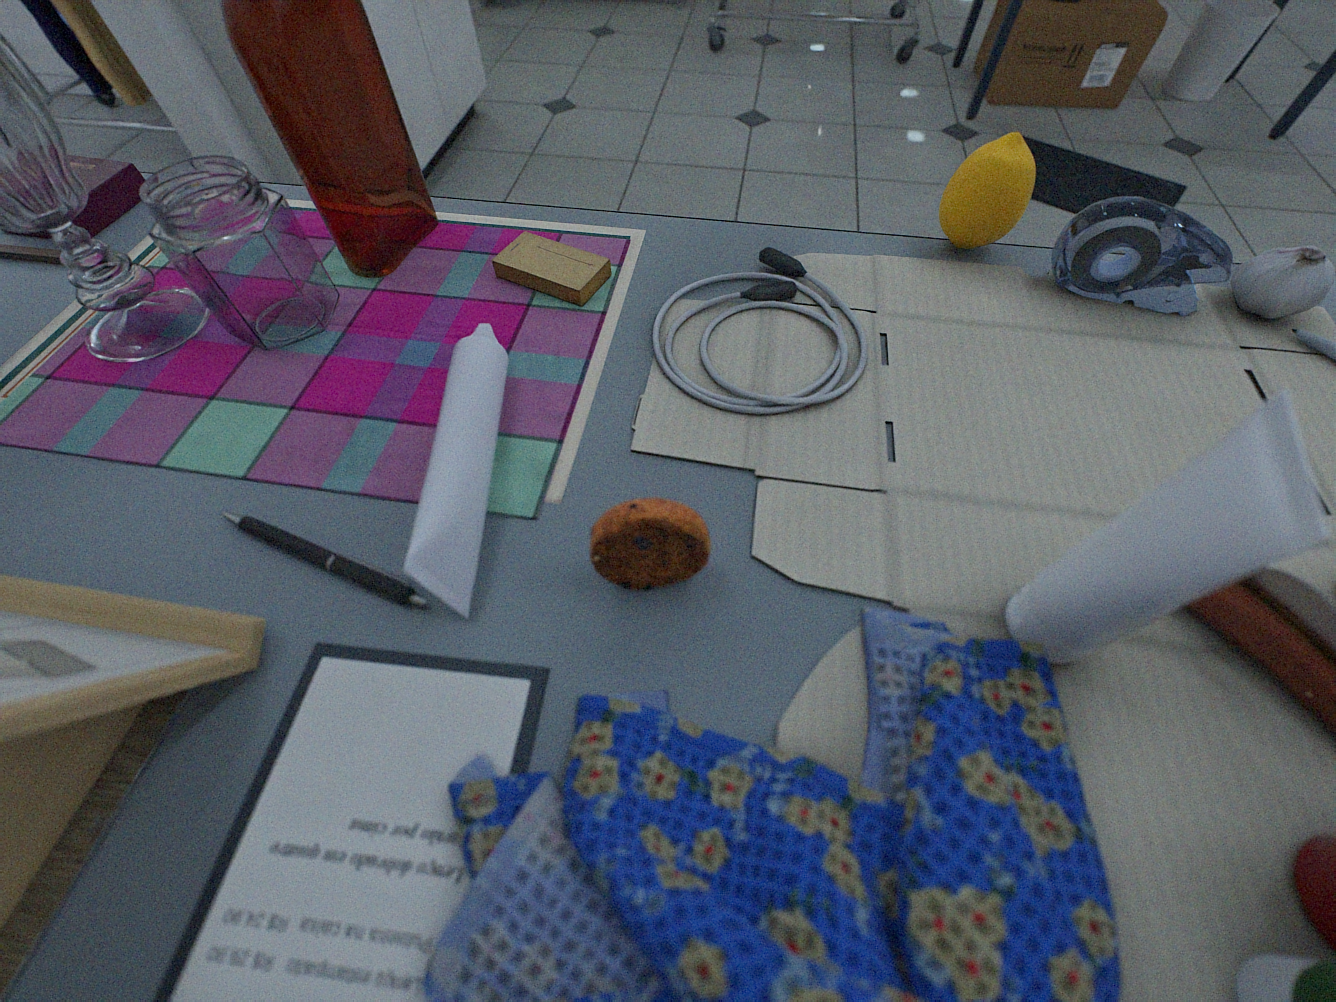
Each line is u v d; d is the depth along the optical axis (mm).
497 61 2620
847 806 234
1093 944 205
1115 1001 200
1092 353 393
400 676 277
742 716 268
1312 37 2662
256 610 300
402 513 332
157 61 1530
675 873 202
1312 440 350
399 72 1730
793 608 297
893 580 302
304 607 300
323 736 262
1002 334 405
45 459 357
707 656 284
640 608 298
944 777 216
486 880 219
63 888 232
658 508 262
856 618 294
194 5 1494
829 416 365
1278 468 176
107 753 256
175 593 306
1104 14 2062
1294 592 252
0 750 216
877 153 2125
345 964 217
